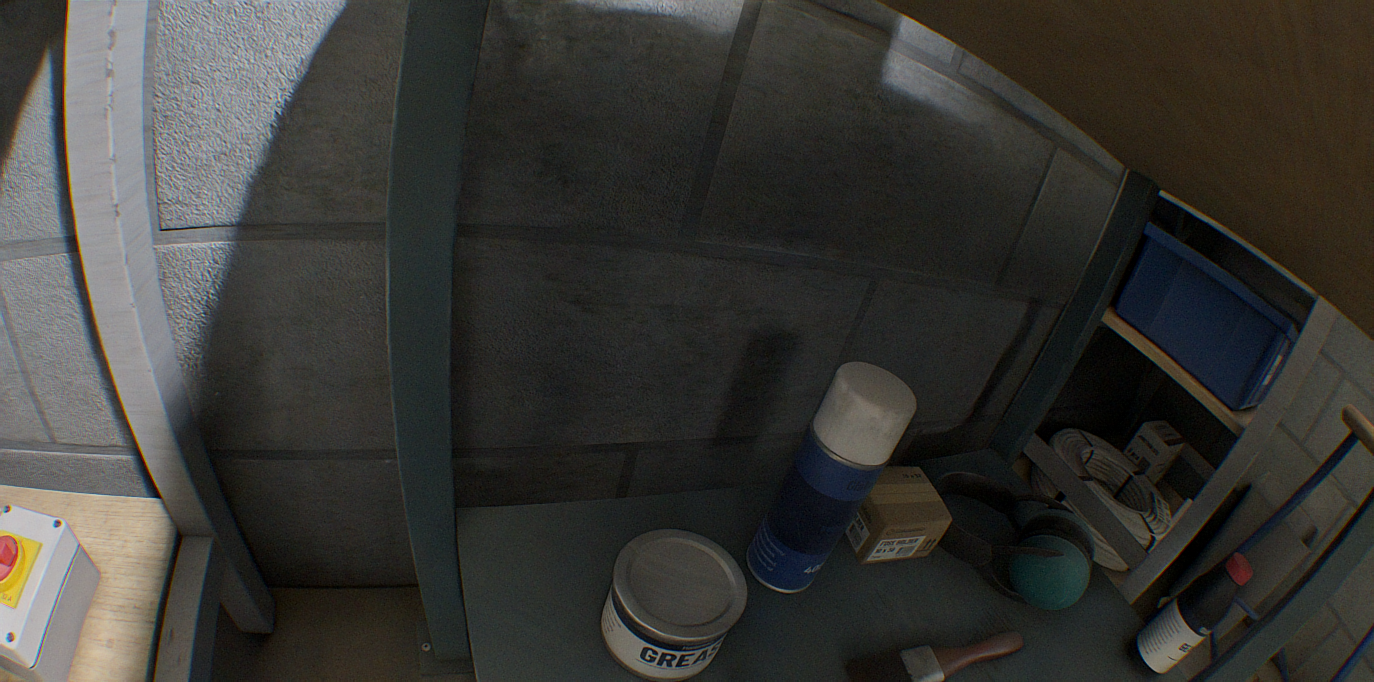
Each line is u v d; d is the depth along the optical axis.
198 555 0.330
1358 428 0.330
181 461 0.303
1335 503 0.611
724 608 0.339
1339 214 0.122
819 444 0.375
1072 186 0.591
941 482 0.577
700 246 0.465
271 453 0.417
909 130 0.461
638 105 0.372
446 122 0.237
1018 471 0.928
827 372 0.617
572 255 0.426
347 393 0.417
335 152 0.307
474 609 0.357
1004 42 0.272
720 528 0.491
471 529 0.416
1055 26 0.189
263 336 0.356
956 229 0.558
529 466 0.542
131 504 0.323
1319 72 0.059
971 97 0.459
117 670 0.207
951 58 0.426
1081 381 0.941
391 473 0.483
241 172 0.281
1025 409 0.684
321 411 0.416
